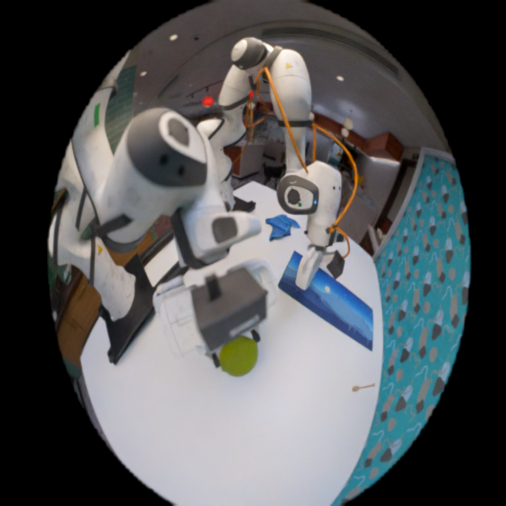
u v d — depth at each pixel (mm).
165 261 461
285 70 122
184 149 78
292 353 352
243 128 430
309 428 203
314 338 386
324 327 413
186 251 129
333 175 228
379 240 1020
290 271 542
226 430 191
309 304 462
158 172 64
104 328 192
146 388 180
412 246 312
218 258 159
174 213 120
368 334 396
